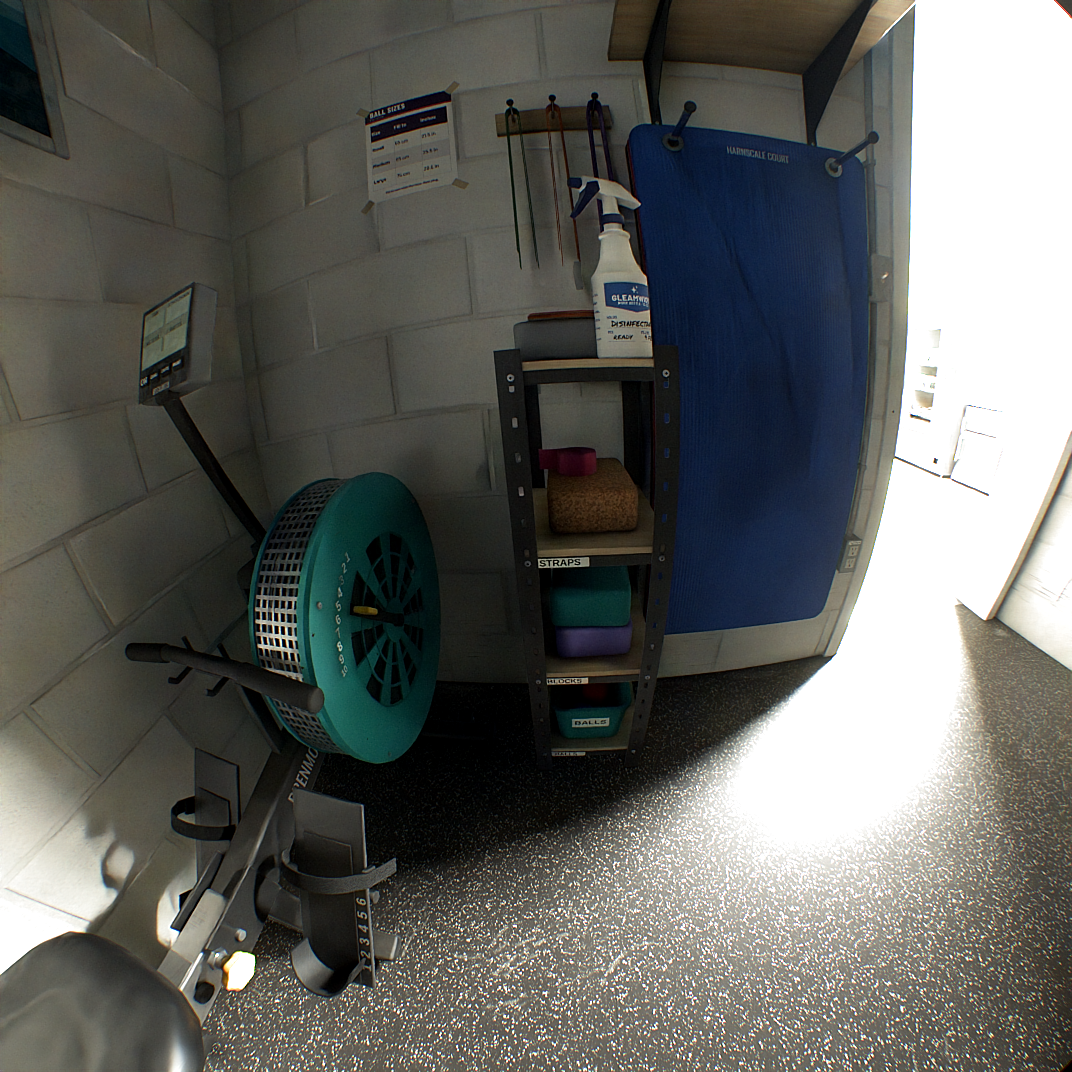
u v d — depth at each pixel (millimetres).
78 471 387
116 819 358
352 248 676
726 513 803
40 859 230
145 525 547
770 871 508
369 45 421
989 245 1627
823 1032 238
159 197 416
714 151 459
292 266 692
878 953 300
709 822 661
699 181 498
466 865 640
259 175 568
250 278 704
